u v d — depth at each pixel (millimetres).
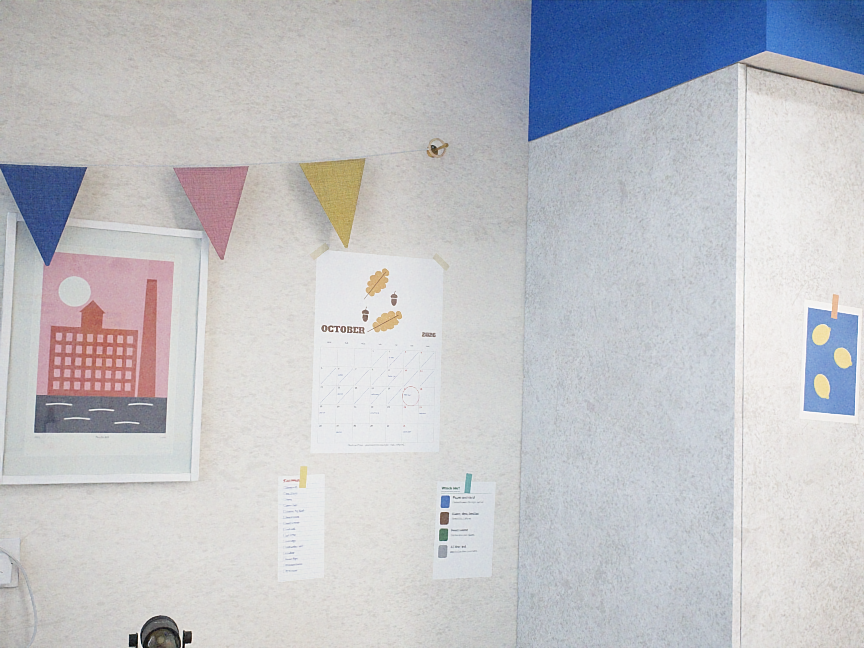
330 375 1979
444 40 2136
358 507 1995
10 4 1732
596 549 1910
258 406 1908
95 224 1759
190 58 1876
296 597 1927
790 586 1640
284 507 1923
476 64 2171
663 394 1759
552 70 2150
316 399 1963
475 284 2145
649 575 1766
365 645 1989
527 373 2171
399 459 2042
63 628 1728
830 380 1705
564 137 2093
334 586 1964
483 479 2133
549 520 2061
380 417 2026
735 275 1616
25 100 1737
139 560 1792
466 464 2115
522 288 2201
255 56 1936
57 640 1722
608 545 1877
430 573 2064
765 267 1646
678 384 1725
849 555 1708
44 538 1720
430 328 2089
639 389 1821
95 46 1796
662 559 1737
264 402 1914
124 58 1819
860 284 1751
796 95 1697
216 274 1881
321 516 1957
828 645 1675
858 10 1688
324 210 1937
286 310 1943
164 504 1817
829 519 1689
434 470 2079
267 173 1937
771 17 1591
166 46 1856
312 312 1968
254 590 1889
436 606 2067
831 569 1686
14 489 1701
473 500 2119
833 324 1714
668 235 1772
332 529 1967
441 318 2102
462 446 2112
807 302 1687
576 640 1952
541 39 2198
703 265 1685
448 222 2121
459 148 2141
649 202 1825
